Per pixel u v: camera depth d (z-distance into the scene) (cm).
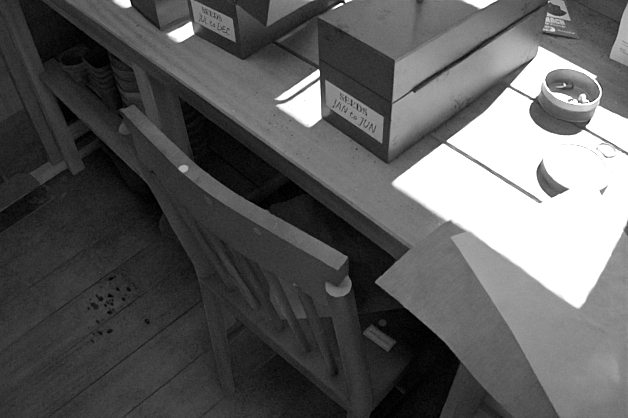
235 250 73.7
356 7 59.8
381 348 93.0
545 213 57.9
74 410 134.9
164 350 144.9
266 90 72.9
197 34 81.6
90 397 137.1
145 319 150.3
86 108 146.0
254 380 138.8
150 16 83.9
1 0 137.8
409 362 91.3
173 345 145.7
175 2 81.8
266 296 85.9
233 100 72.0
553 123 66.9
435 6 59.4
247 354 143.3
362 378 76.5
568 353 48.0
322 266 57.0
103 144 166.9
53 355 144.8
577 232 56.4
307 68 75.4
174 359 143.2
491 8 60.3
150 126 70.1
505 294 52.2
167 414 133.9
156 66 78.5
